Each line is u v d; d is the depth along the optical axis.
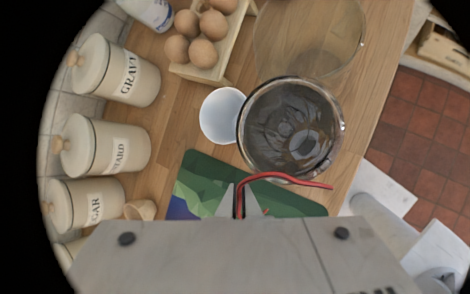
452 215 1.000
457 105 0.979
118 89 0.337
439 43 0.736
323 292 0.056
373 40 0.298
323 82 0.323
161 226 0.075
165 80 0.412
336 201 0.321
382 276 0.061
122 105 0.451
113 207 0.422
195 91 0.391
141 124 0.433
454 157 0.994
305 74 0.331
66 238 0.476
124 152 0.361
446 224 1.010
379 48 0.296
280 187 0.344
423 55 0.878
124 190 0.453
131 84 0.351
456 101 0.980
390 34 0.290
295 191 0.340
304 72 0.331
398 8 0.283
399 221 0.579
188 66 0.334
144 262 0.060
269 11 0.345
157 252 0.064
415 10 0.486
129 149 0.371
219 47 0.317
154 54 0.421
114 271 0.055
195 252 0.066
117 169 0.368
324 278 0.060
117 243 0.065
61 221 0.321
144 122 0.430
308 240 0.075
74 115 0.302
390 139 1.093
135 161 0.394
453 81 0.953
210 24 0.280
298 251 0.070
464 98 0.964
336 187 0.321
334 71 0.317
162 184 0.419
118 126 0.361
